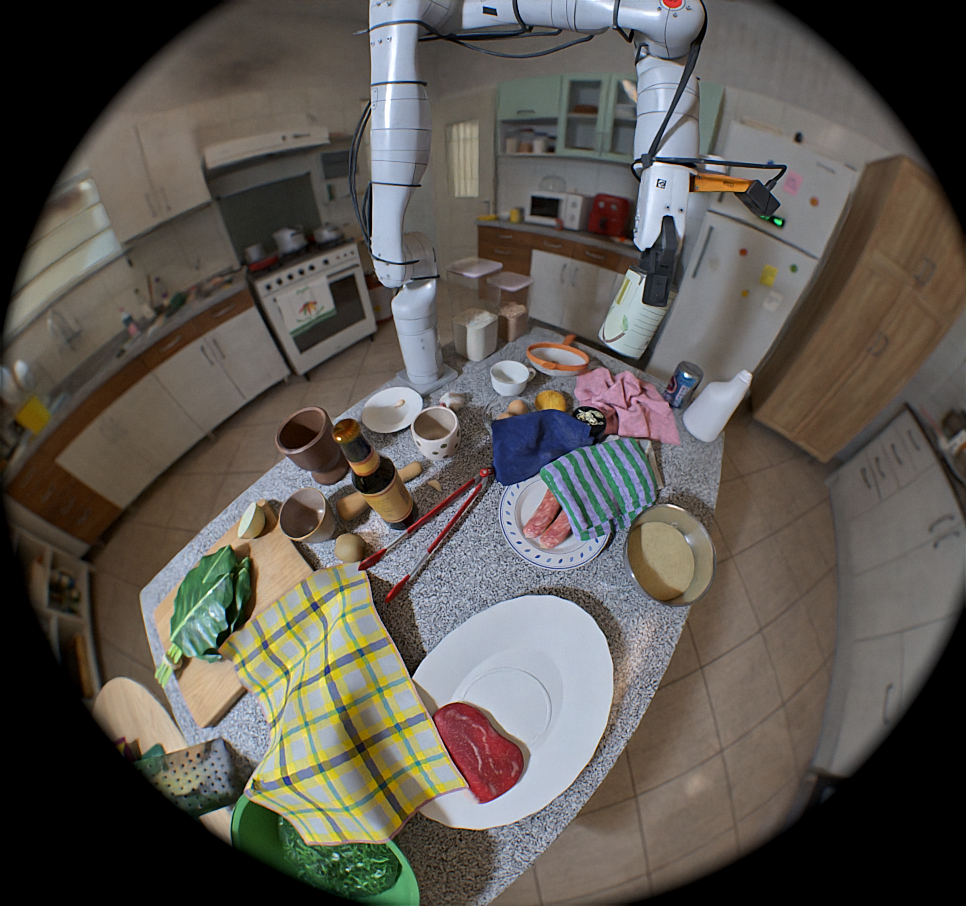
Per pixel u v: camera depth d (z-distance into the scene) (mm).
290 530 346
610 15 84
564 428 480
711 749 445
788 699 477
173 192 613
